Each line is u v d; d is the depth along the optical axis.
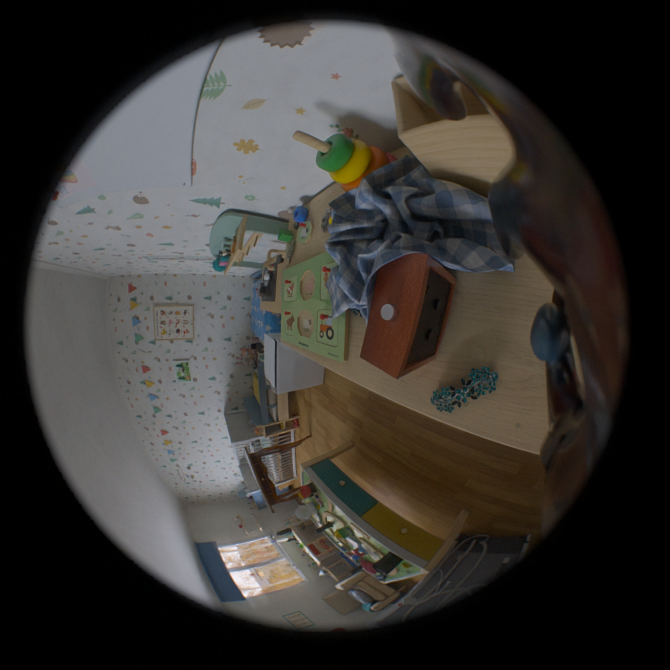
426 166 0.105
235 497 2.193
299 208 0.419
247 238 0.694
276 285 1.000
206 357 1.926
